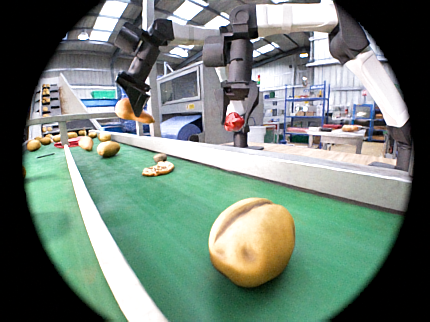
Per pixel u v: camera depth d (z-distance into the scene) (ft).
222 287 0.419
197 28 1.703
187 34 1.650
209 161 1.526
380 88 1.063
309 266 0.465
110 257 0.291
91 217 0.421
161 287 0.418
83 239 0.587
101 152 1.912
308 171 0.944
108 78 36.453
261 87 51.548
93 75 34.094
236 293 0.401
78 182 0.677
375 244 0.503
